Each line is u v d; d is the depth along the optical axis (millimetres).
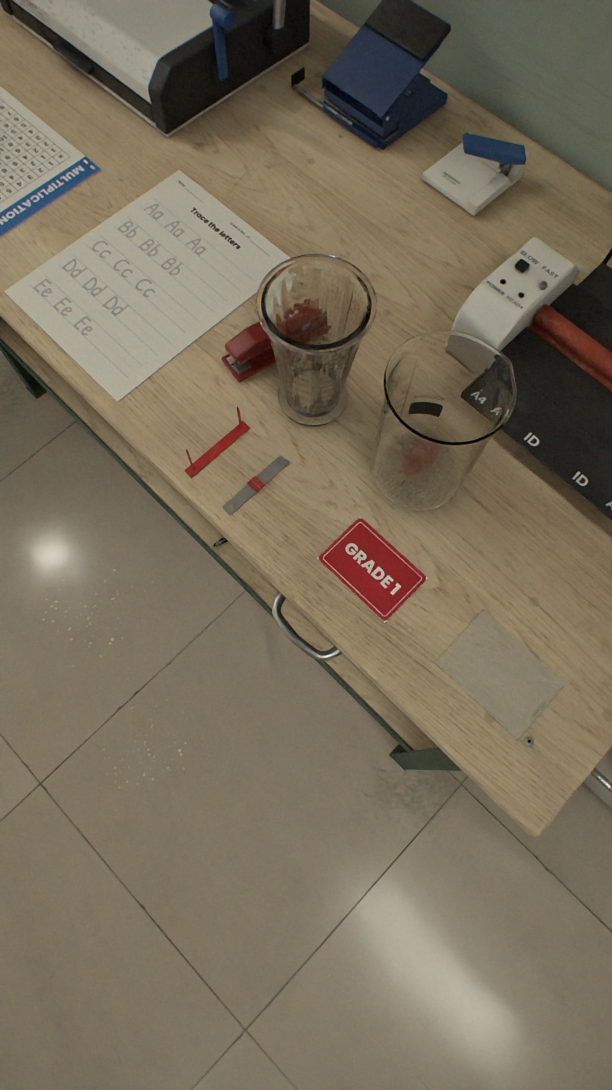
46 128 852
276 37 833
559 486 686
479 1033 1147
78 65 859
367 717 1331
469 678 618
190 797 1276
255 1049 1135
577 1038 1145
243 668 1362
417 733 1091
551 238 799
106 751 1303
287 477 686
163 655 1369
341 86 811
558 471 638
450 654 625
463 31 840
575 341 666
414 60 785
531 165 840
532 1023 1152
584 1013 1158
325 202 814
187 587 1419
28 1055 1127
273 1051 1135
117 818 1261
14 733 1312
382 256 786
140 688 1345
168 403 714
